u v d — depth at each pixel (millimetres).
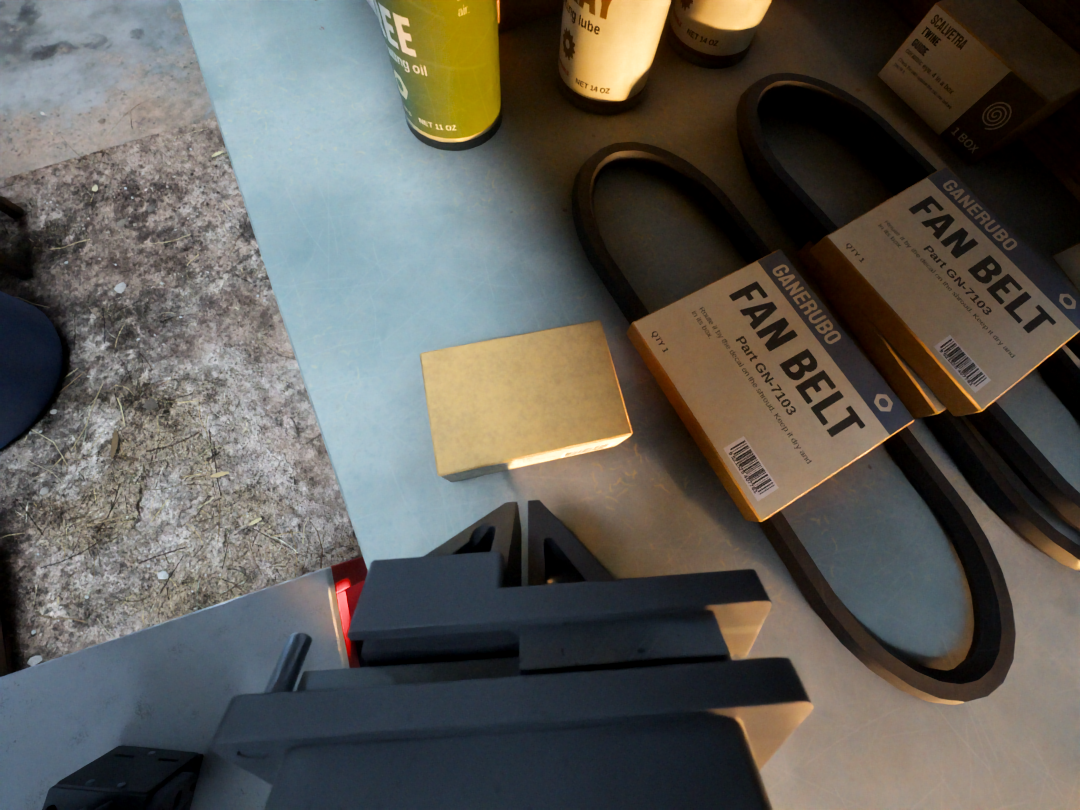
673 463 216
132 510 1194
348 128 269
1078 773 185
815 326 228
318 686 81
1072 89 248
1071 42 276
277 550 1186
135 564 1154
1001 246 234
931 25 272
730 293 231
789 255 259
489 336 231
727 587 84
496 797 63
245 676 434
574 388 189
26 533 1160
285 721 70
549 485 210
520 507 206
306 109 271
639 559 202
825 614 190
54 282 1385
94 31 1720
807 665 192
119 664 430
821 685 190
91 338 1336
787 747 182
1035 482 200
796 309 231
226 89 273
